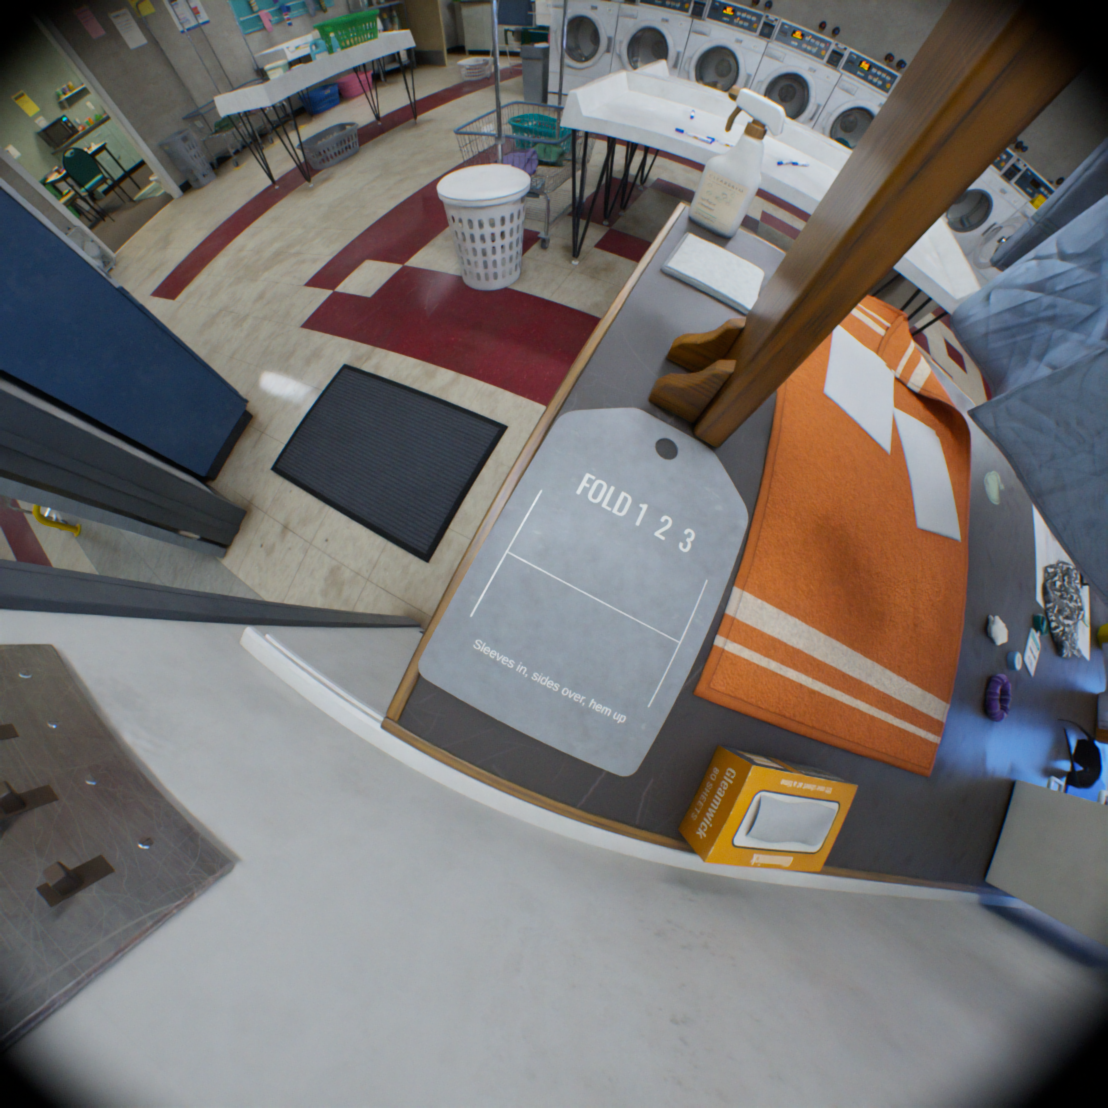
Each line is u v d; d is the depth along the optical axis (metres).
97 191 2.248
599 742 0.319
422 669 0.328
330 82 2.428
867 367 0.435
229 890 0.088
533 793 0.311
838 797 0.245
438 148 1.995
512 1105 0.050
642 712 0.326
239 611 0.378
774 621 0.347
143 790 0.096
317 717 0.299
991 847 0.270
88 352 0.539
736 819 0.244
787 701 0.330
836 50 1.027
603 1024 0.093
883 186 0.086
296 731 0.253
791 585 0.356
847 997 0.110
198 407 1.047
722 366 0.300
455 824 0.249
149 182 2.310
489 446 1.356
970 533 0.389
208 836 0.105
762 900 0.242
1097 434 0.085
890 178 0.081
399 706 0.323
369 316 1.502
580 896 0.206
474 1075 0.058
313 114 2.461
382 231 1.674
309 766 0.220
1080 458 0.100
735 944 0.170
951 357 1.757
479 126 2.134
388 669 0.587
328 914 0.107
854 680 0.334
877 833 0.292
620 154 2.020
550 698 0.327
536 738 0.319
